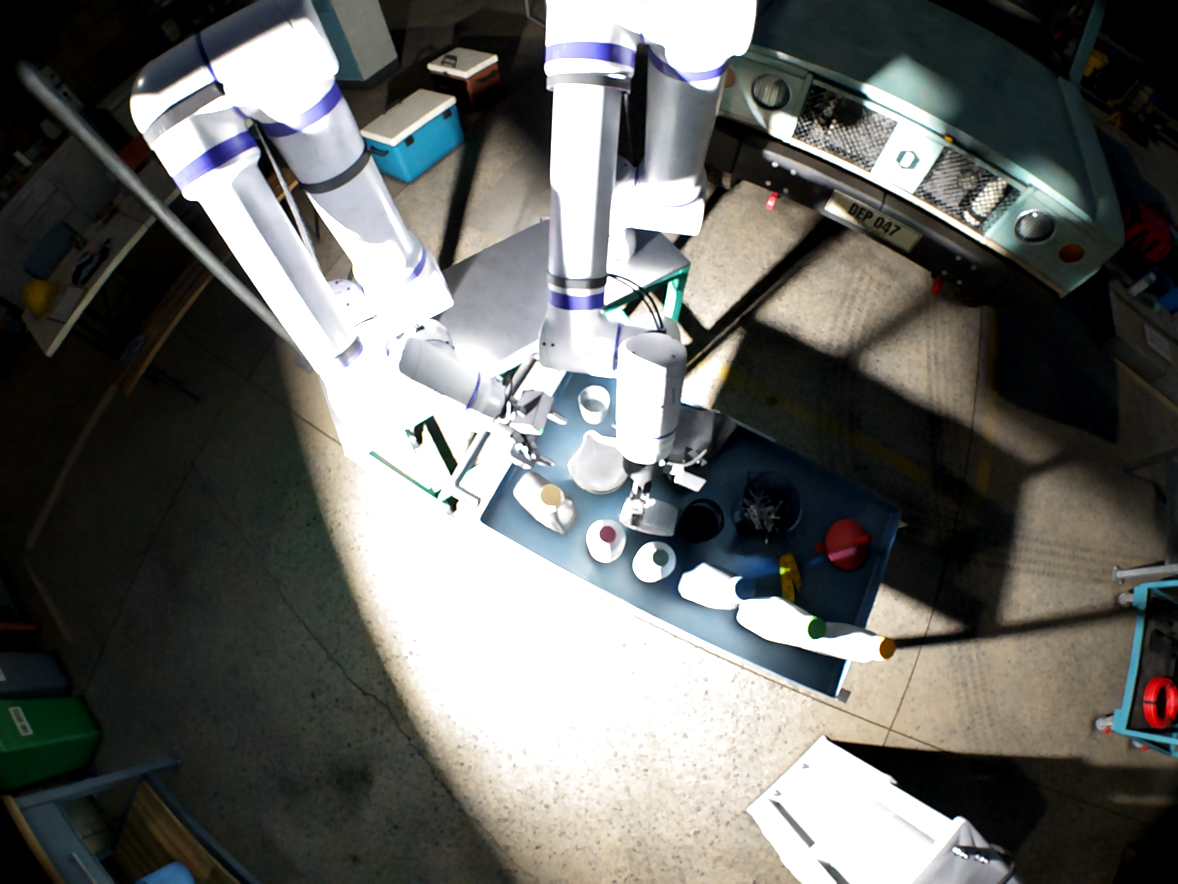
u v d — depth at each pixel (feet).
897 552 5.636
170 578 5.844
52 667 5.048
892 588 5.477
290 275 1.886
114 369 5.584
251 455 6.513
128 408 7.021
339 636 5.563
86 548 6.036
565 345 2.480
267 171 8.675
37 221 7.113
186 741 4.953
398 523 6.073
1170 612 4.179
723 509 3.163
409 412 3.609
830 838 3.205
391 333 3.205
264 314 5.671
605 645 5.472
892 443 6.167
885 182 4.536
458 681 5.361
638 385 2.116
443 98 7.729
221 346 7.318
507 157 8.514
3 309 7.356
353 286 2.941
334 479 6.319
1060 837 3.839
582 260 2.178
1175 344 6.140
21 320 7.971
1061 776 4.189
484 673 5.393
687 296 7.103
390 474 4.240
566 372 3.414
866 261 7.332
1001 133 3.304
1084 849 3.677
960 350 6.671
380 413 3.619
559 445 3.364
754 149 4.933
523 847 4.591
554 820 4.717
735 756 4.905
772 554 3.041
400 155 7.720
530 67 9.972
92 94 7.730
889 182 4.494
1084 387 6.352
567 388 3.511
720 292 7.116
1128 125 10.034
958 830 2.235
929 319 6.893
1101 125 10.207
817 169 4.753
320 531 6.064
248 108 1.361
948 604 5.325
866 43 3.697
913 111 3.543
